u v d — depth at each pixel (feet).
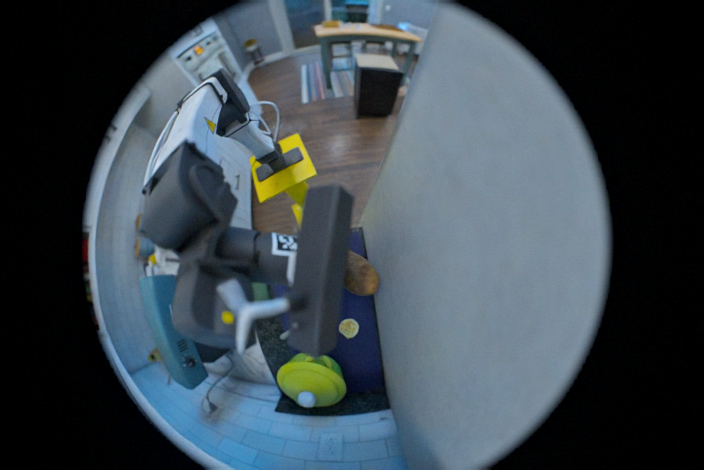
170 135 0.219
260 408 1.128
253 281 0.478
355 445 0.677
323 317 0.319
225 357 1.650
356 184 4.691
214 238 0.317
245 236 0.445
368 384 1.464
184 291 0.223
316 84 5.037
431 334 0.355
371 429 0.874
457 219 0.224
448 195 0.234
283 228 4.617
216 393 1.143
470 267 0.205
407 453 0.400
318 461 0.465
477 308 0.186
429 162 0.263
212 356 1.082
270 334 1.514
